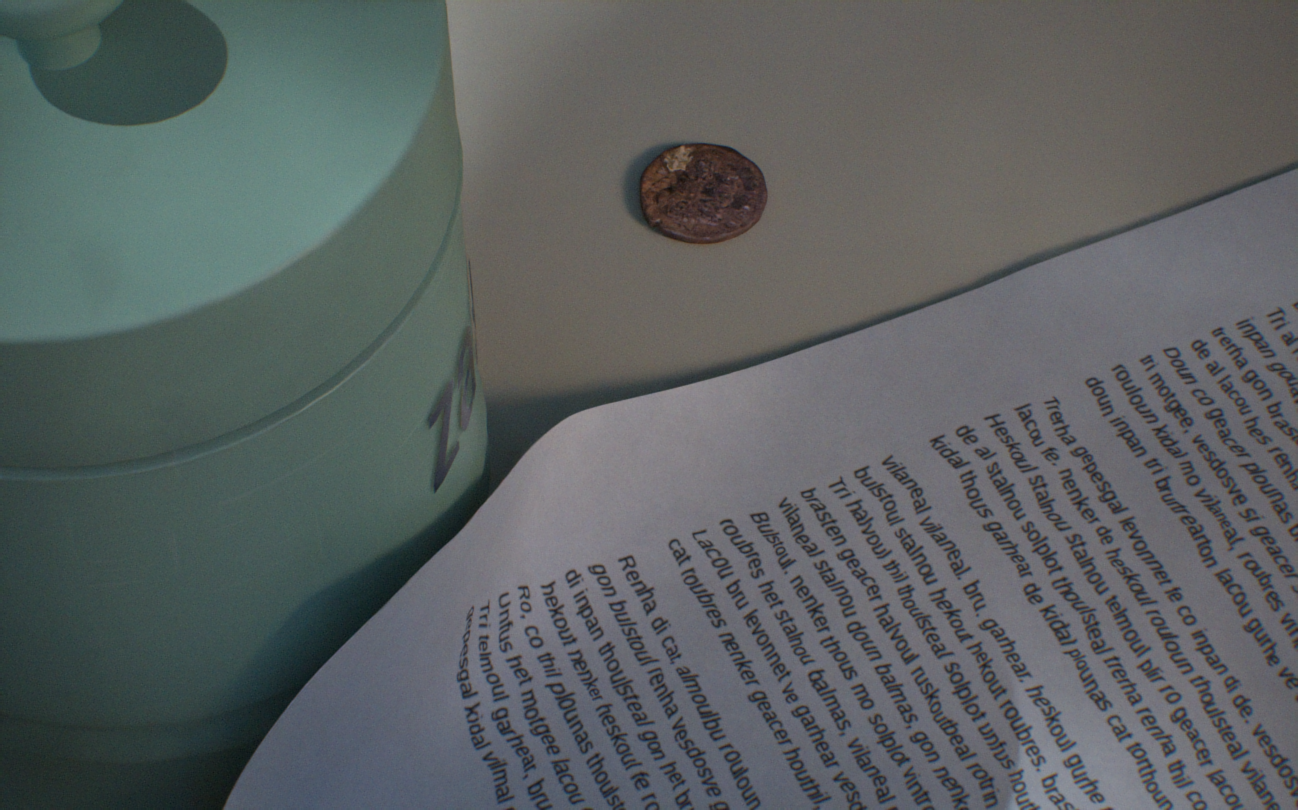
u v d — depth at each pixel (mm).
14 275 399
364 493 442
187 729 459
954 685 494
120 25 422
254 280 398
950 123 558
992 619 500
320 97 415
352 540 446
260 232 402
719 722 491
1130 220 546
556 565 502
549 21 574
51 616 438
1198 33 569
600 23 573
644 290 539
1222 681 493
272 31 421
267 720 463
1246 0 574
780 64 567
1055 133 557
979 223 546
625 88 564
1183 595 501
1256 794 482
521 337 534
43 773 469
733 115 560
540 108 562
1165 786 483
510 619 496
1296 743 487
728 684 495
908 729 490
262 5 424
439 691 485
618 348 532
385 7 423
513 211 549
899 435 519
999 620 500
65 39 415
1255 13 572
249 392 411
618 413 514
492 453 521
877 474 515
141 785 469
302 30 421
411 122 412
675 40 570
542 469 500
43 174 408
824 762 487
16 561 429
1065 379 525
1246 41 568
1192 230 542
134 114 413
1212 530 507
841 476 516
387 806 480
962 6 574
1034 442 518
